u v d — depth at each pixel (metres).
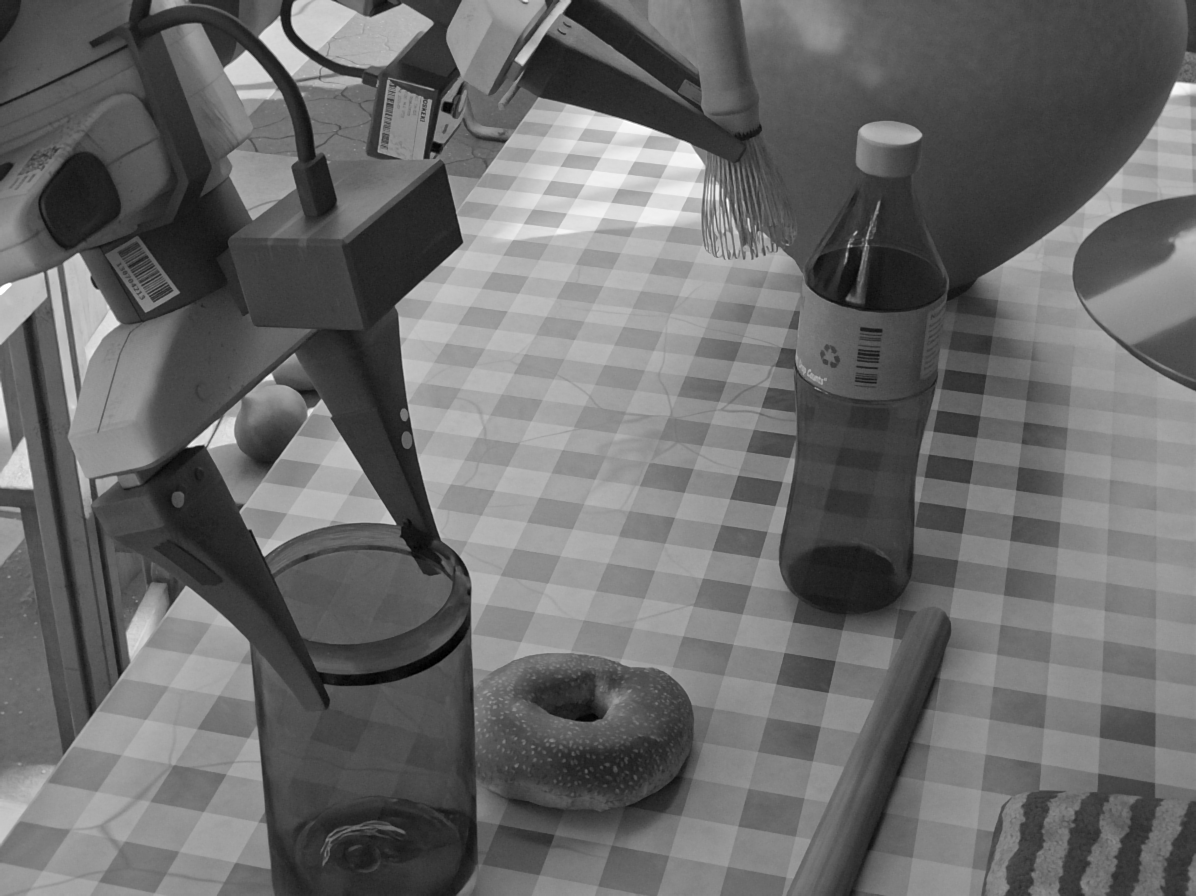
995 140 1.067
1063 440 1.108
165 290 0.650
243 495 1.602
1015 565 1.003
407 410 0.748
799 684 0.918
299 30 3.754
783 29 1.071
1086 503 1.053
